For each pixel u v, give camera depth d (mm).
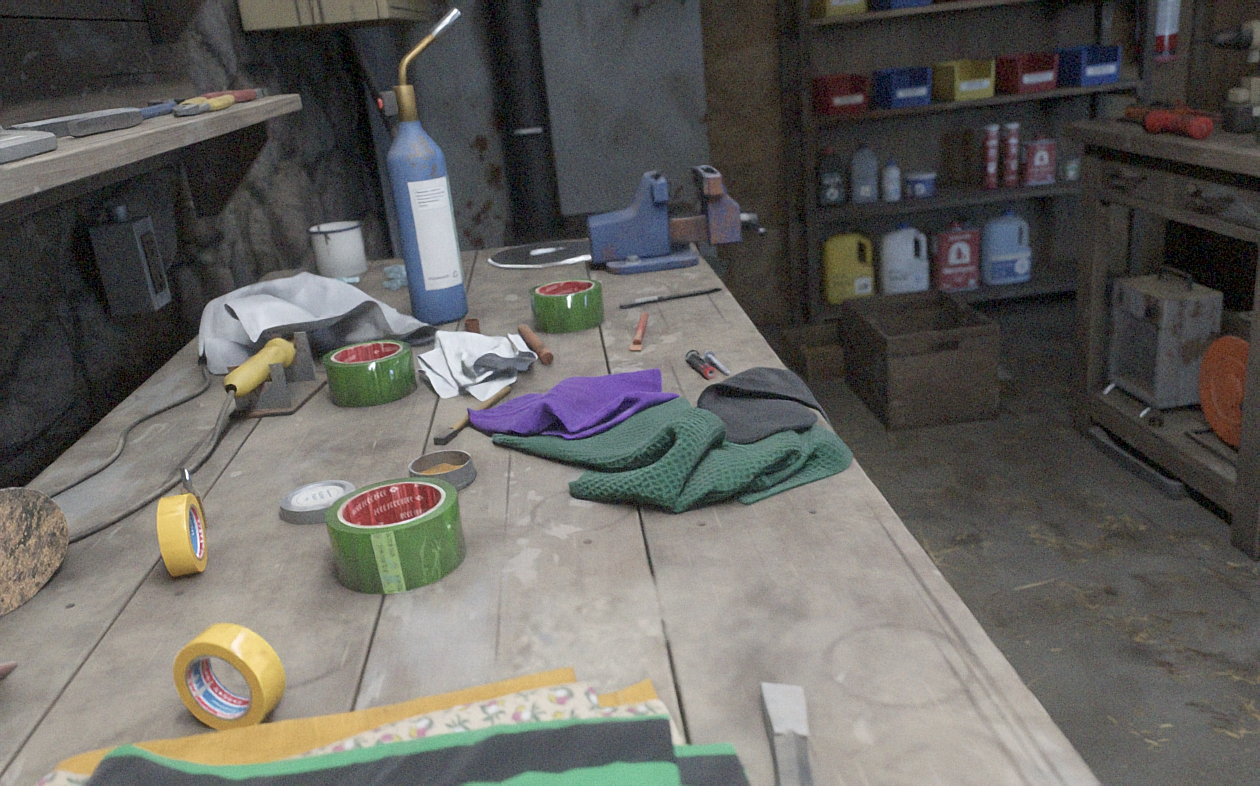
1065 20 4212
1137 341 2922
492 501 865
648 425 921
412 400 1132
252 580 775
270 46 2253
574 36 4053
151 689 653
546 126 3530
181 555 767
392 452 992
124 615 745
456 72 4058
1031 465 2948
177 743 555
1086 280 2961
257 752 556
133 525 891
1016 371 3672
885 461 3066
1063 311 4277
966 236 4217
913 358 3198
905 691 577
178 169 1597
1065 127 2878
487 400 1080
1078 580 2366
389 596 732
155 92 1419
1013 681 577
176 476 988
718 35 4124
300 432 1070
